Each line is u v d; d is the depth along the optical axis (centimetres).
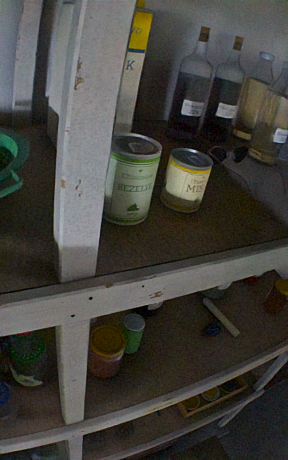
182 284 44.9
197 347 91.5
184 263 43.9
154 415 121.0
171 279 43.0
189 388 80.5
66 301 36.7
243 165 74.9
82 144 27.8
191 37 76.7
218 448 119.6
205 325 98.4
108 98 26.1
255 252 49.0
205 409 126.4
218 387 135.4
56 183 31.6
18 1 53.2
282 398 189.9
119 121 63.0
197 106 72.6
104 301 39.7
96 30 21.6
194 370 85.3
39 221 45.0
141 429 115.1
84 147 28.1
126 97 60.2
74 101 24.9
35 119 74.3
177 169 49.7
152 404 75.3
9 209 45.8
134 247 44.6
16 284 35.6
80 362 50.6
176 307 102.1
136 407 73.9
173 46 76.7
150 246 45.4
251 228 54.1
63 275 36.8
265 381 130.6
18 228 43.0
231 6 73.8
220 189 62.6
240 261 48.1
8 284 35.4
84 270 37.8
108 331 76.3
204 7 71.6
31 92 65.7
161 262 43.3
